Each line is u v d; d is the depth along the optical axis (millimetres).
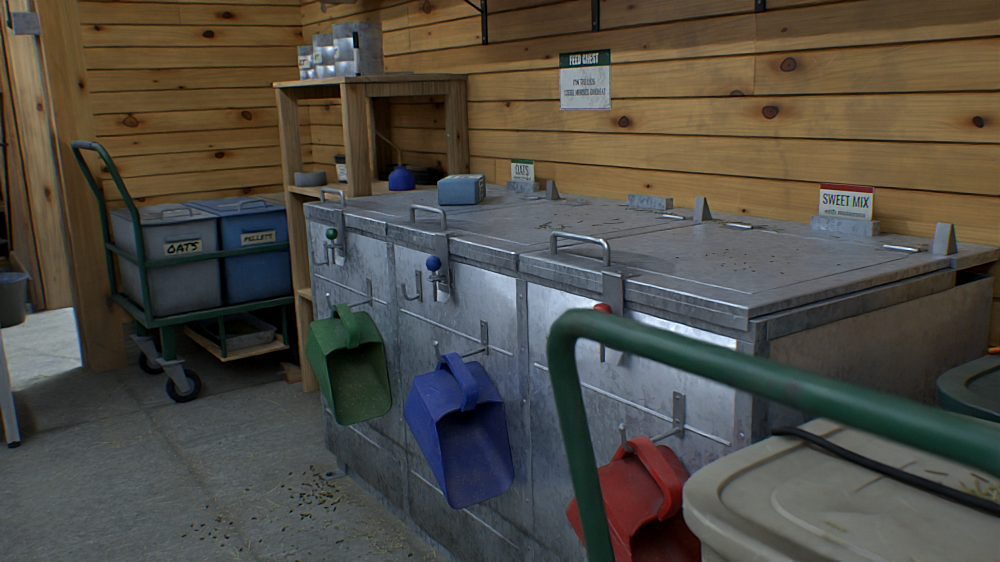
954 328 1372
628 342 621
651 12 2004
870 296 1221
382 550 2072
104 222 3352
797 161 1731
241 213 3102
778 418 1154
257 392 3234
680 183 2011
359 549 2086
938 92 1474
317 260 2350
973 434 420
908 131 1526
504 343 1605
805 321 1146
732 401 1146
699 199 1785
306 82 2730
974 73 1415
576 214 1937
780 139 1761
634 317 1285
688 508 786
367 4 3217
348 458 2385
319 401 3112
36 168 4524
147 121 3494
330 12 3506
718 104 1879
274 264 3225
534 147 2472
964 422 428
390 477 2157
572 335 683
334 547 2099
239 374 3454
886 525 741
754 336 1094
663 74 2003
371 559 2039
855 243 1483
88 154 3393
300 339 3172
